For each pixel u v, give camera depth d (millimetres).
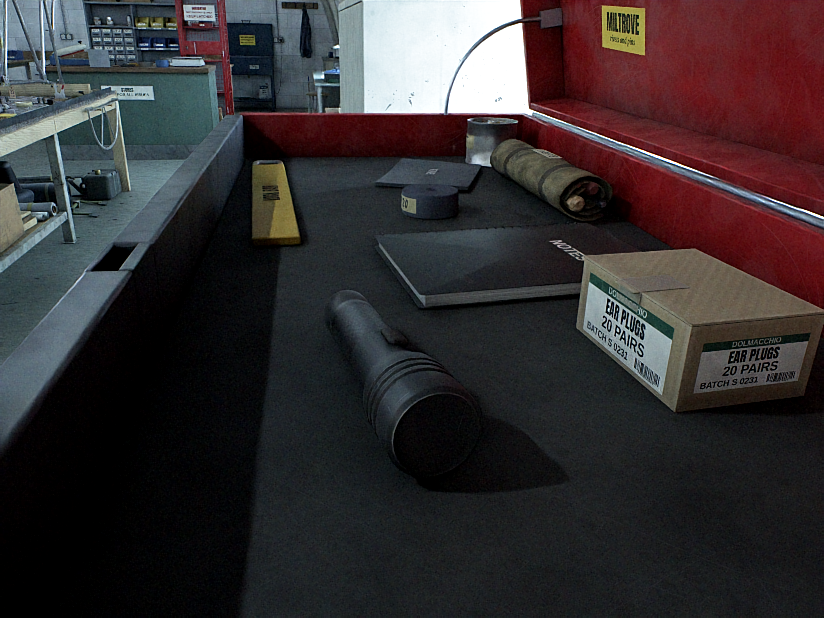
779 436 329
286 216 661
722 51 625
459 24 1535
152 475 293
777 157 563
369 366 330
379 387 298
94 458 282
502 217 707
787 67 544
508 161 836
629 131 744
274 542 256
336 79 7871
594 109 902
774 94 566
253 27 11609
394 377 293
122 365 328
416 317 458
